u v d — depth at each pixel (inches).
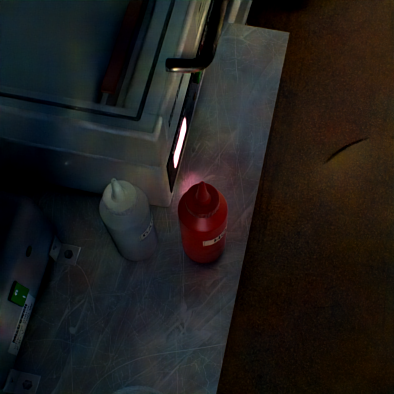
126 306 35.75
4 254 30.29
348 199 75.62
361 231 73.98
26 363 34.68
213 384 33.93
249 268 72.65
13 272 30.61
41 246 33.97
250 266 72.74
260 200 75.93
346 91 81.52
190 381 34.03
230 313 35.41
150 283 36.24
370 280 71.64
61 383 34.20
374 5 86.77
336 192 76.02
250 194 38.22
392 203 75.24
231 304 35.61
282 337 69.45
